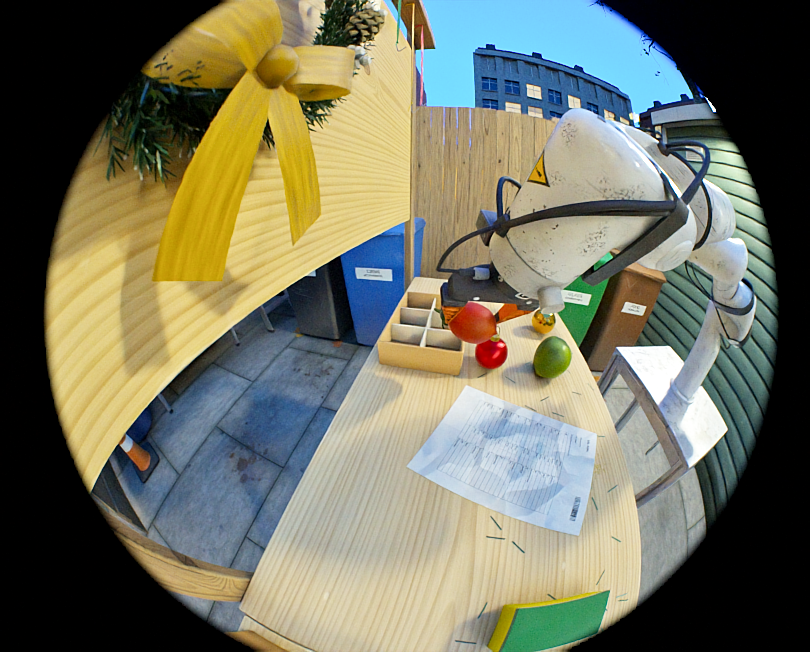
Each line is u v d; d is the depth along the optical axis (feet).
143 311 0.210
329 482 0.708
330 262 4.904
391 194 1.487
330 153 0.709
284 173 0.279
